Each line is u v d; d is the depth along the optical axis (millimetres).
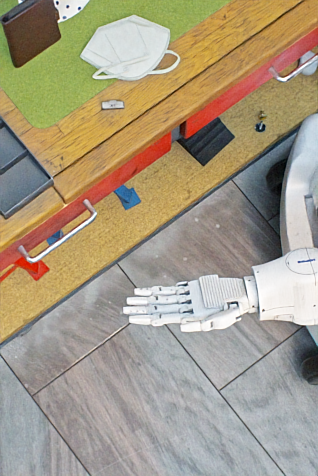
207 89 1979
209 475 2633
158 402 2680
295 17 2016
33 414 2674
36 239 2061
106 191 2096
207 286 1720
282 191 2550
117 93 1978
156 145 2066
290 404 2677
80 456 2646
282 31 2009
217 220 2803
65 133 1958
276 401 2679
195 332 2726
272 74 2125
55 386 2692
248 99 2659
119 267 2773
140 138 1955
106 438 2657
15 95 1974
